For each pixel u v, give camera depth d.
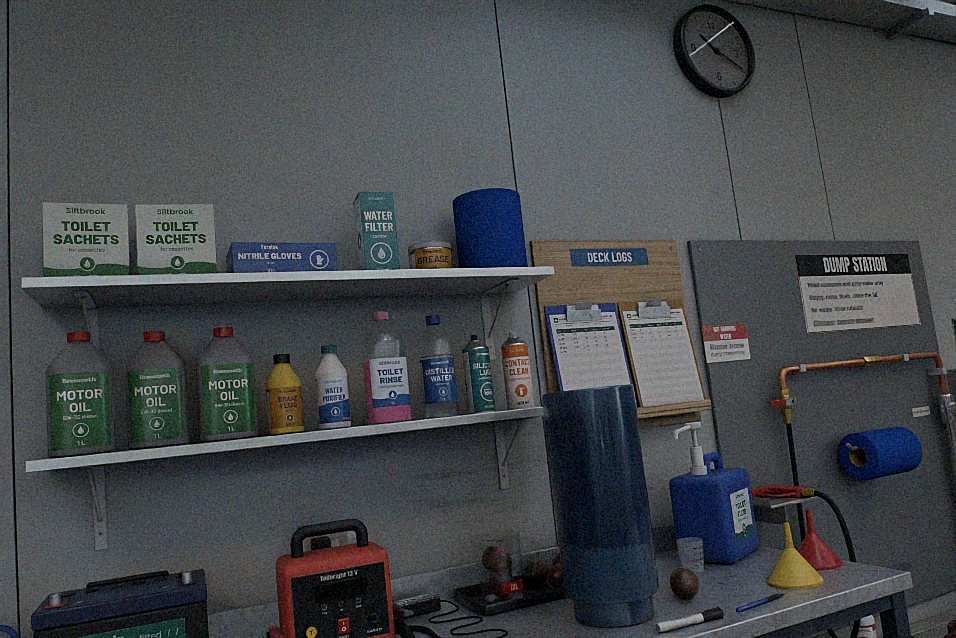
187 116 1.638
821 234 2.385
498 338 1.855
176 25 1.661
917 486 2.352
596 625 1.350
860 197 2.493
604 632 1.318
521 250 1.710
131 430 1.382
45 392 1.439
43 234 1.338
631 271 2.037
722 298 2.150
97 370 1.343
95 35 1.586
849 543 1.842
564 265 1.953
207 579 1.500
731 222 2.235
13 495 1.390
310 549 1.558
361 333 1.716
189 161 1.624
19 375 1.425
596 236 2.027
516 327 1.881
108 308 1.509
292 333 1.652
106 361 1.364
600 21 2.161
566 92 2.068
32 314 1.452
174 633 1.247
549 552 1.795
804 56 2.499
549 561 1.791
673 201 2.157
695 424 1.796
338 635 1.212
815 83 2.498
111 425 1.348
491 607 1.504
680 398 1.978
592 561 1.345
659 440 1.999
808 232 2.362
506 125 1.970
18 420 1.412
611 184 2.077
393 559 1.659
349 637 1.221
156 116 1.611
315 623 1.203
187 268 1.433
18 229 1.466
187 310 1.571
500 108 1.971
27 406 1.422
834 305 2.330
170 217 1.437
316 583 1.215
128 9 1.624
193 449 1.330
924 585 2.293
